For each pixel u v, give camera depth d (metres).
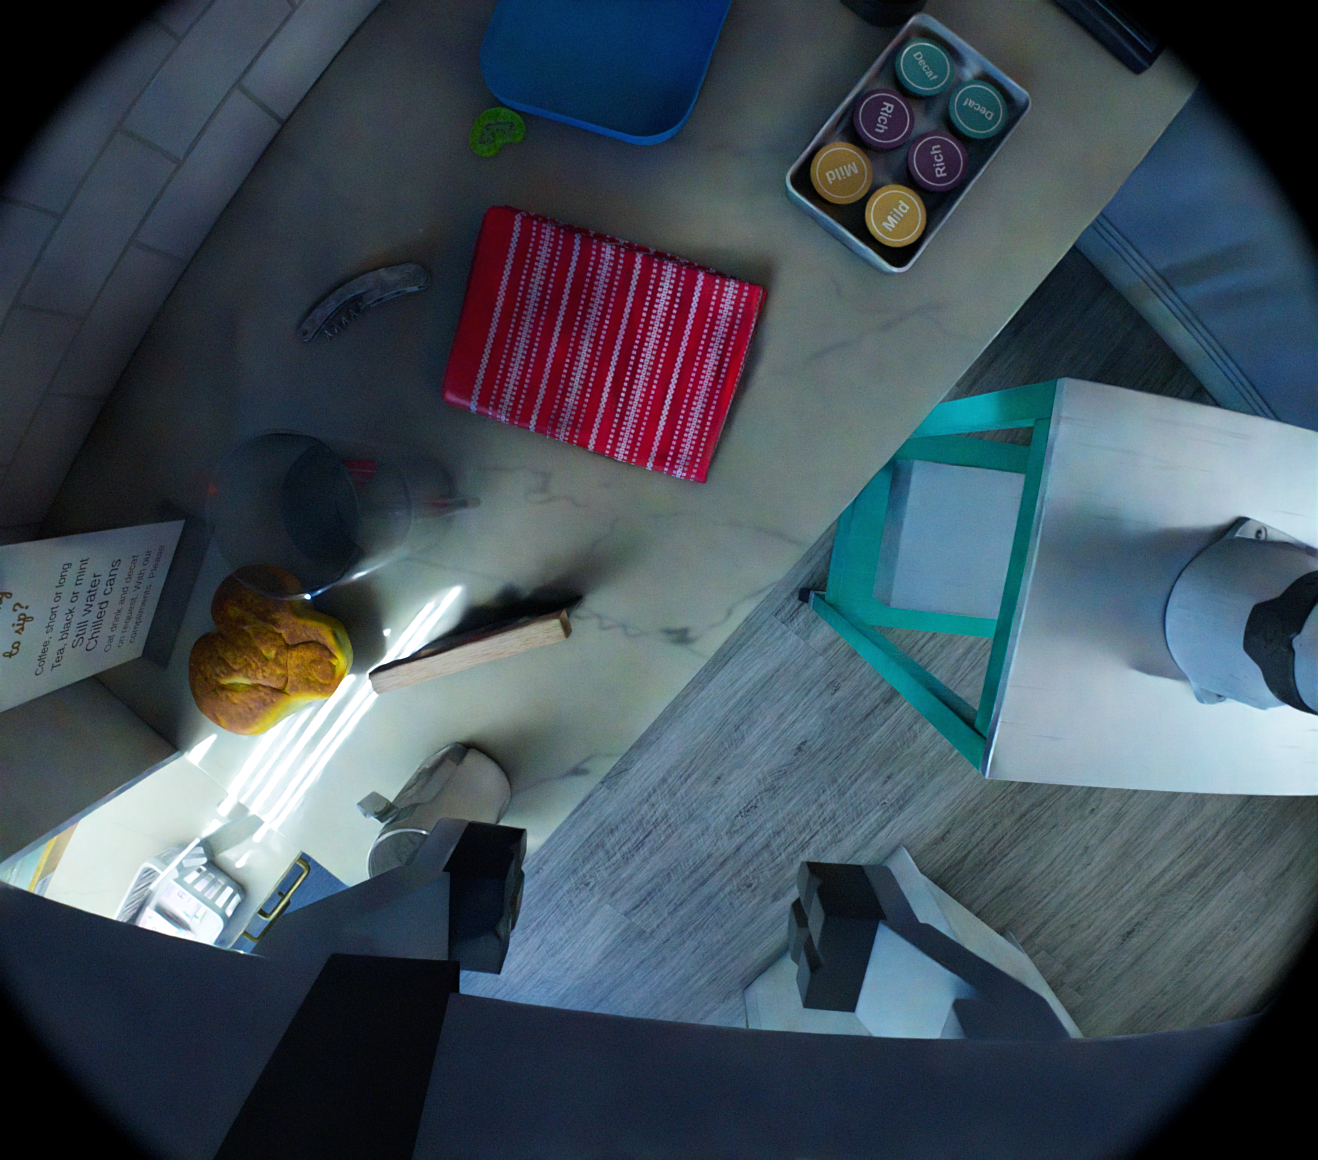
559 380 0.536
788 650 1.506
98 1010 0.050
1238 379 1.252
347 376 0.553
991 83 0.474
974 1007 0.074
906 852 1.558
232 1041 0.051
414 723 0.608
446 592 0.584
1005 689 0.604
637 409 0.538
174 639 0.604
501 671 0.596
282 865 0.815
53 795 0.489
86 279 0.451
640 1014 1.707
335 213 0.527
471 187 0.520
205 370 0.556
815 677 1.515
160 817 0.812
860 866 0.107
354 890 0.086
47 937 0.056
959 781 1.549
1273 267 0.944
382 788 0.622
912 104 0.490
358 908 0.082
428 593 0.585
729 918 1.640
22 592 0.418
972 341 0.527
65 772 0.514
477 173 0.518
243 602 0.550
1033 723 0.608
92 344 0.502
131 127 0.389
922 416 0.540
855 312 0.527
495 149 0.509
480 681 0.598
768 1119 0.051
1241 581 0.517
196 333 0.550
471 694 0.601
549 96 0.502
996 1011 0.073
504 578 0.580
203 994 0.055
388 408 0.556
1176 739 0.605
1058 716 0.605
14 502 0.534
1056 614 0.588
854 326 0.529
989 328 0.525
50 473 0.555
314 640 0.553
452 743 0.611
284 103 0.495
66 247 0.414
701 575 0.572
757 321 0.524
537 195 0.520
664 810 1.591
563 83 0.500
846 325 0.530
